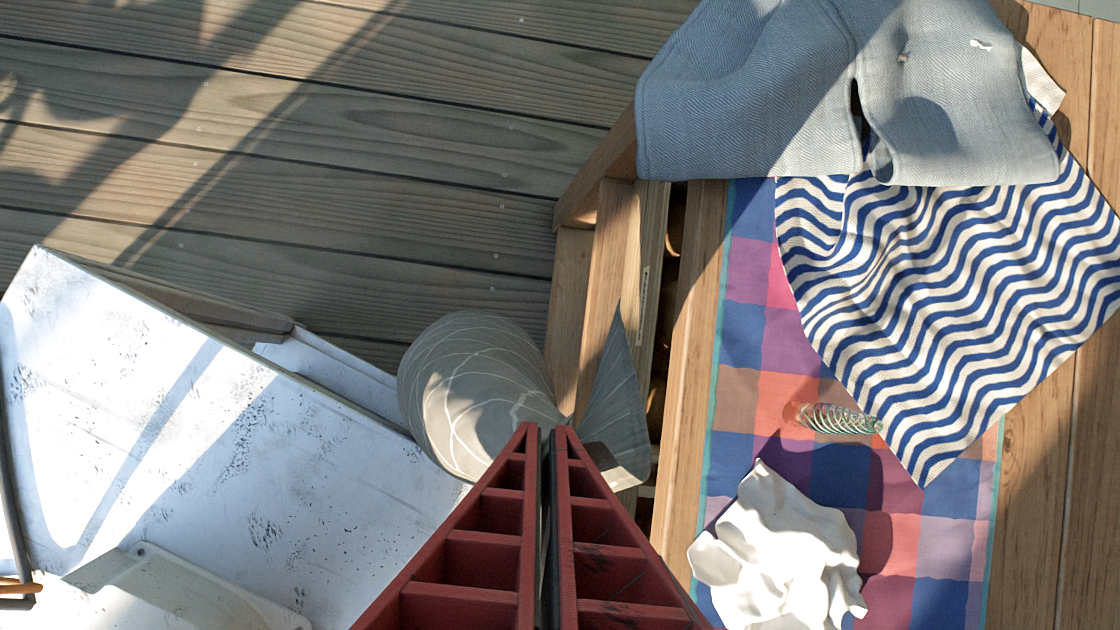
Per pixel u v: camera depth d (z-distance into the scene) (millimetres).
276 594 493
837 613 469
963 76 516
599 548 135
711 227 499
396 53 1378
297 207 1339
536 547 135
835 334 505
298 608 495
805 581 476
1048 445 526
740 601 483
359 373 1193
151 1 1321
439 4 1394
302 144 1346
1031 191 533
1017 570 518
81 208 1288
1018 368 523
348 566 501
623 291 948
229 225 1321
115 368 487
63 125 1290
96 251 1288
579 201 1124
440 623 120
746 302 499
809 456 499
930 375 513
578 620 119
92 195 1291
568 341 1313
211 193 1320
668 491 488
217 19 1336
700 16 505
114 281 524
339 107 1358
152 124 1311
